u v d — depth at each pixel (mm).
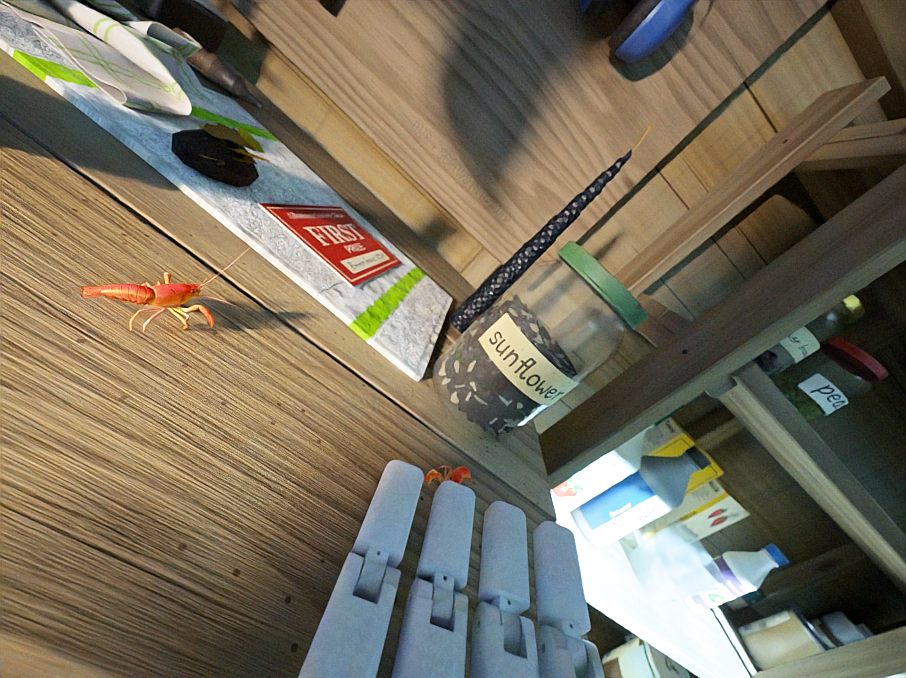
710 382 305
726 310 327
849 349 405
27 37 181
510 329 204
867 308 592
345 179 462
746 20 405
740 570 583
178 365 119
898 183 277
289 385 148
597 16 410
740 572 582
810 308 272
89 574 74
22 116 148
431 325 302
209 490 100
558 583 101
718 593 594
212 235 183
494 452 233
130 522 84
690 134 497
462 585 94
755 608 909
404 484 107
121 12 241
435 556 93
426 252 498
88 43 204
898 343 616
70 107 174
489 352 210
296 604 96
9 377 87
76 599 70
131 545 81
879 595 919
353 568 84
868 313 595
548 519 221
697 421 711
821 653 556
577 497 464
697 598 609
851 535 687
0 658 62
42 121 154
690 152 506
